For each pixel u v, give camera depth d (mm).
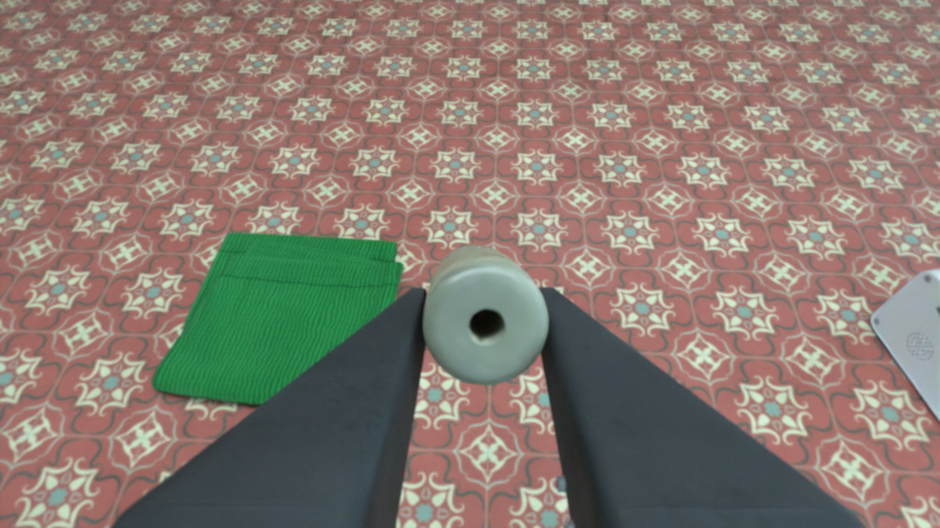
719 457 71
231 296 414
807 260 444
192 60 618
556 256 450
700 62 604
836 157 514
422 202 487
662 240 459
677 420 79
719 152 520
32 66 614
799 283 432
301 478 68
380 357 99
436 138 537
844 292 426
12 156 528
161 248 460
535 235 463
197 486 67
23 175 513
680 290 429
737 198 485
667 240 458
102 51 630
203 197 494
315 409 83
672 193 490
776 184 494
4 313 424
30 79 600
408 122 551
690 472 68
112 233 470
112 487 348
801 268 440
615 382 89
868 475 346
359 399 86
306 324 399
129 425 371
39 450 362
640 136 535
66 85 593
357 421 80
